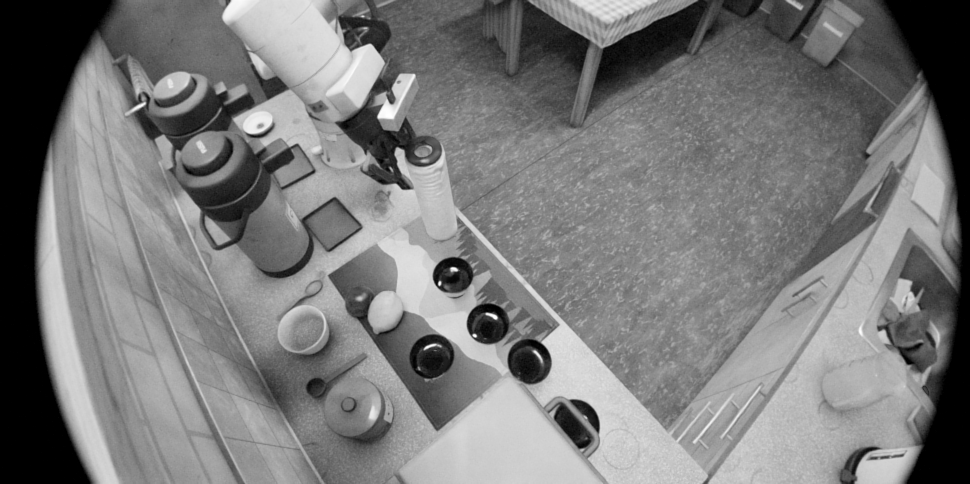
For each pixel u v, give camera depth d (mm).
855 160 2525
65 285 98
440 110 2528
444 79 2670
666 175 2352
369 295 895
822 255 1738
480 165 2329
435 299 954
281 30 450
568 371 887
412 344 901
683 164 2401
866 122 2738
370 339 903
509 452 488
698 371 1810
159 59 1354
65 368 85
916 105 2053
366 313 898
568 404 576
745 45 3071
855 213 1770
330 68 508
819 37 2906
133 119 1122
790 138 2574
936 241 1111
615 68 2805
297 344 860
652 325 1908
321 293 950
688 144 2483
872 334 948
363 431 691
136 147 965
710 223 2203
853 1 3818
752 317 1946
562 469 481
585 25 1904
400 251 1011
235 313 916
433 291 963
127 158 842
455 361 886
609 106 2611
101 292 459
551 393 864
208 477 443
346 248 1010
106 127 793
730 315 1947
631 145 2453
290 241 892
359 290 890
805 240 2181
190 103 752
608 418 843
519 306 954
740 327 1918
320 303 938
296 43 468
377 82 2504
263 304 930
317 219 1042
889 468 672
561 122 2520
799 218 2254
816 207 2301
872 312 977
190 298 744
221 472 478
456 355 893
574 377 882
